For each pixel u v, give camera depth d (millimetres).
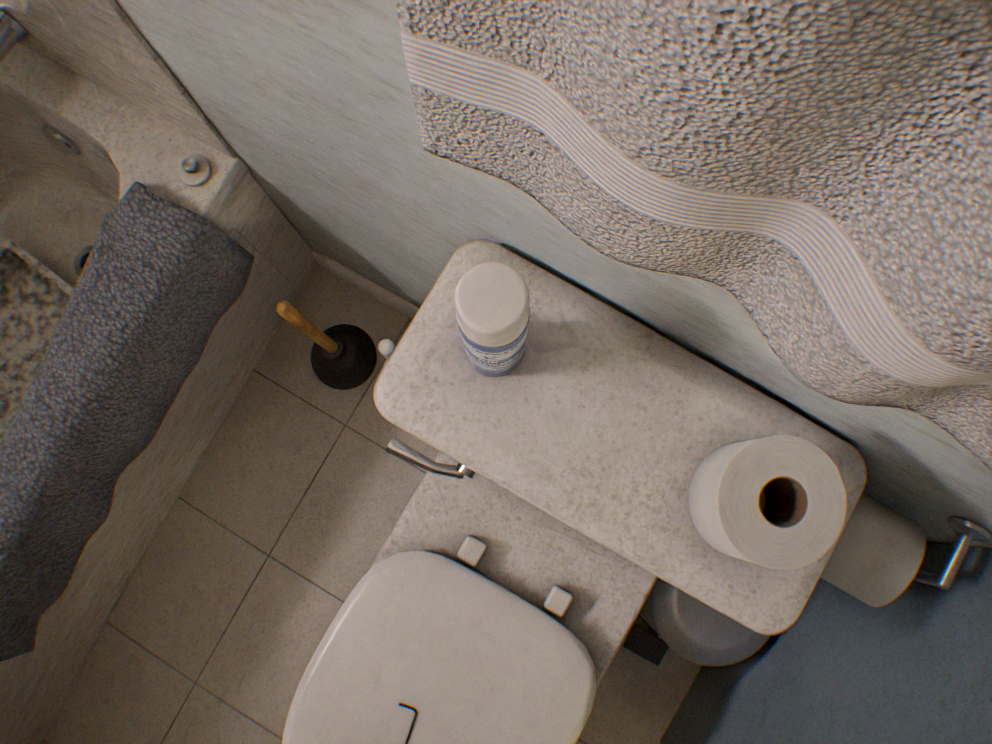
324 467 1447
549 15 218
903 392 293
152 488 1299
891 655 834
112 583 1333
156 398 1098
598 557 1030
